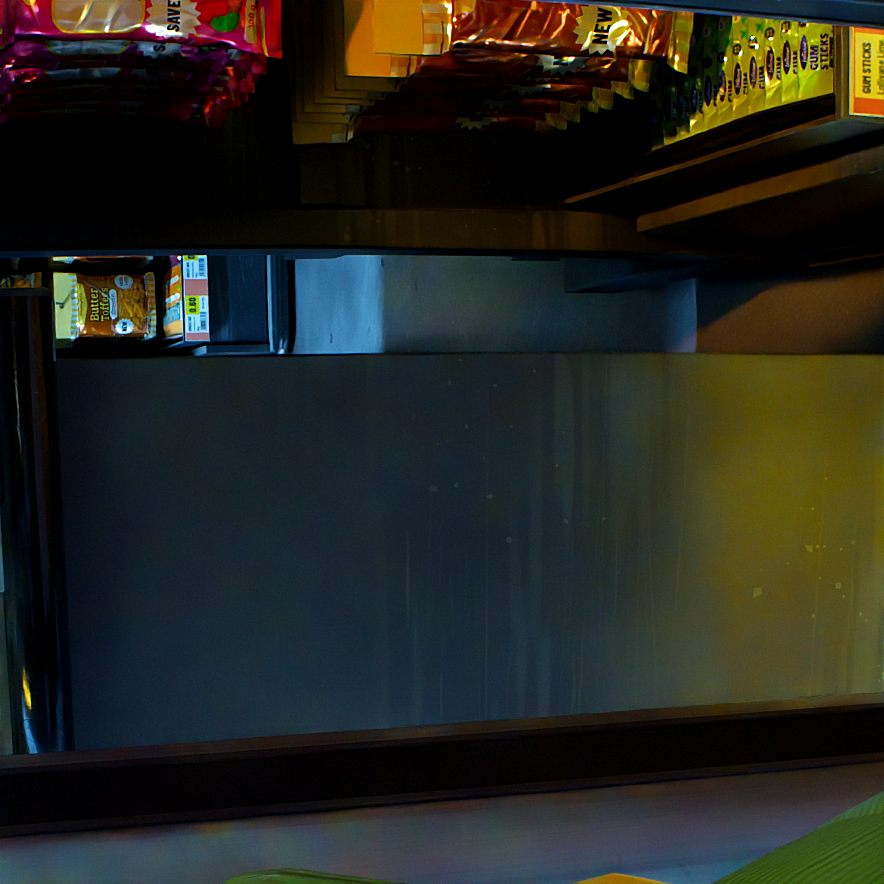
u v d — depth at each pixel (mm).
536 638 787
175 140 987
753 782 510
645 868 490
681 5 463
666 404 775
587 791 502
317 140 972
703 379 776
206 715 758
